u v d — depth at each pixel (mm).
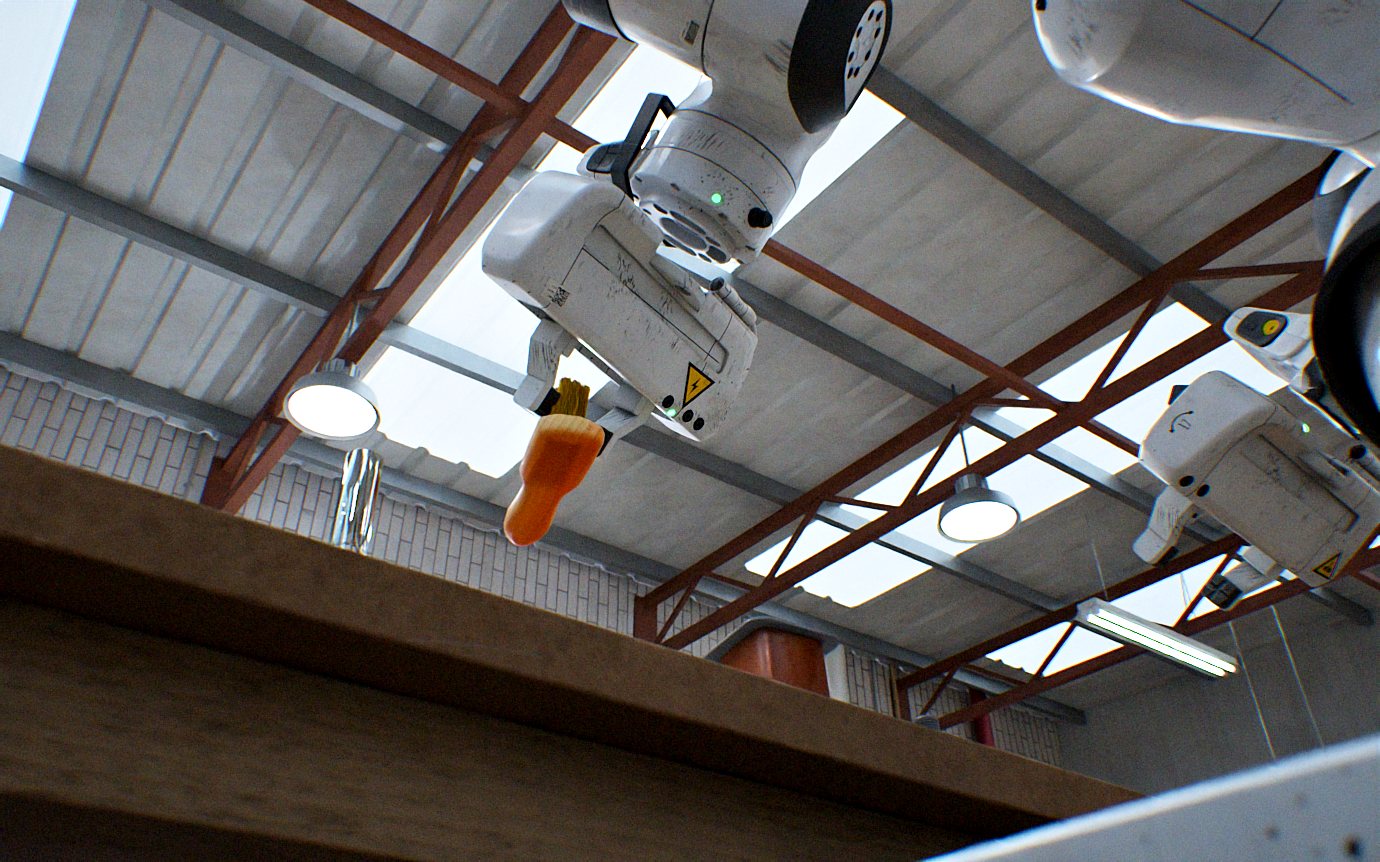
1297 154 3878
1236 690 7290
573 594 6162
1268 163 3911
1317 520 702
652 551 6201
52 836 301
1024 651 7339
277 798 308
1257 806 119
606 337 603
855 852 429
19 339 4676
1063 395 5023
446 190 3659
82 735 286
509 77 3429
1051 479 5634
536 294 563
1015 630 6777
